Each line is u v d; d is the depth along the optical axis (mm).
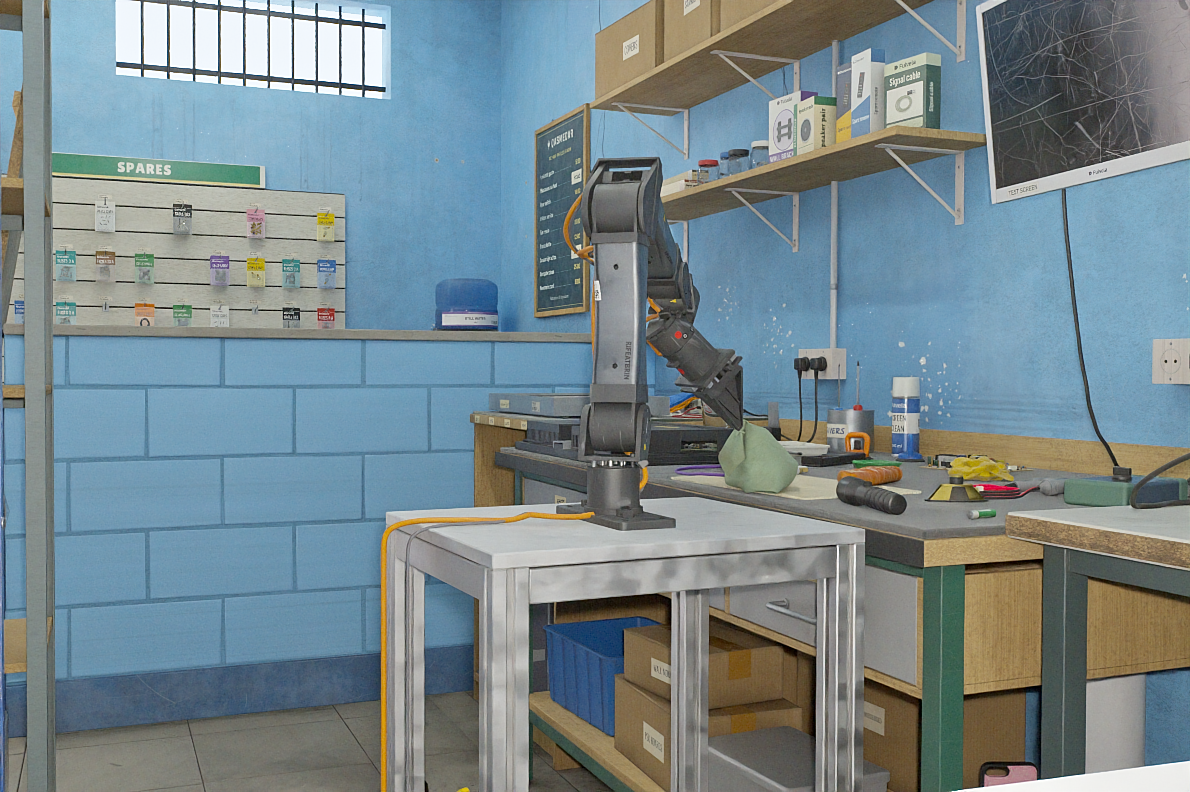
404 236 5219
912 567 1461
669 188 3301
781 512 1650
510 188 5259
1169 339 1975
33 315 1952
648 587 1266
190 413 3347
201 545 3367
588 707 2579
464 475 3656
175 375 3330
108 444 3269
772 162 2873
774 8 2664
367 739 3186
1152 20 1495
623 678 2391
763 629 1790
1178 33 1456
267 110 4986
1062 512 1381
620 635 2870
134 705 3301
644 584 1264
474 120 5329
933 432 2559
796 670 2584
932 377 2602
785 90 3152
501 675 1194
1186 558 1156
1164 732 2039
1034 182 1756
